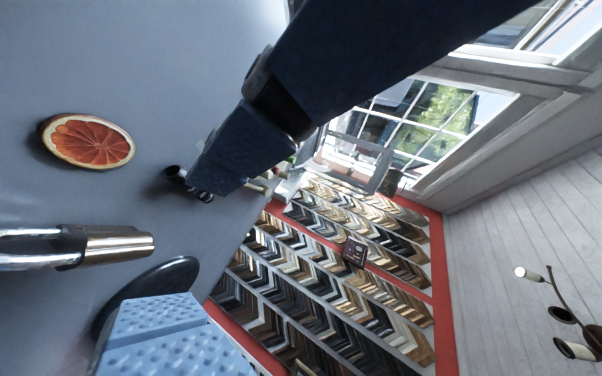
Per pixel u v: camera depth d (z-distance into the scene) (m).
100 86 0.142
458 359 1.150
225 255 0.489
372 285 1.422
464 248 1.578
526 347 0.918
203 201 0.287
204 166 0.063
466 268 1.464
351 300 1.337
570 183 1.052
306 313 1.263
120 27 0.138
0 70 0.103
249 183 0.414
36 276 0.155
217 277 0.503
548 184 1.164
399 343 1.168
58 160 0.138
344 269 1.487
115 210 0.190
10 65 0.105
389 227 1.813
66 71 0.124
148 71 0.165
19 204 0.130
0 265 0.104
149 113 0.180
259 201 0.545
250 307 1.264
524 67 0.931
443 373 1.107
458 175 1.532
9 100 0.110
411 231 1.796
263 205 0.591
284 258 1.529
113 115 0.156
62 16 0.114
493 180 1.461
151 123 0.186
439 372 1.110
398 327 1.233
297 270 1.469
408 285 1.461
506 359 0.971
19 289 0.149
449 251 1.682
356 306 1.312
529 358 0.890
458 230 1.739
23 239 0.131
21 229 0.130
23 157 0.123
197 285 0.419
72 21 0.118
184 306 0.055
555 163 1.159
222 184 0.079
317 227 1.770
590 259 0.845
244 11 0.227
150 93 0.174
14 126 0.115
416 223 1.864
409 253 1.628
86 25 0.123
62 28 0.115
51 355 0.194
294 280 1.427
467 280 1.407
